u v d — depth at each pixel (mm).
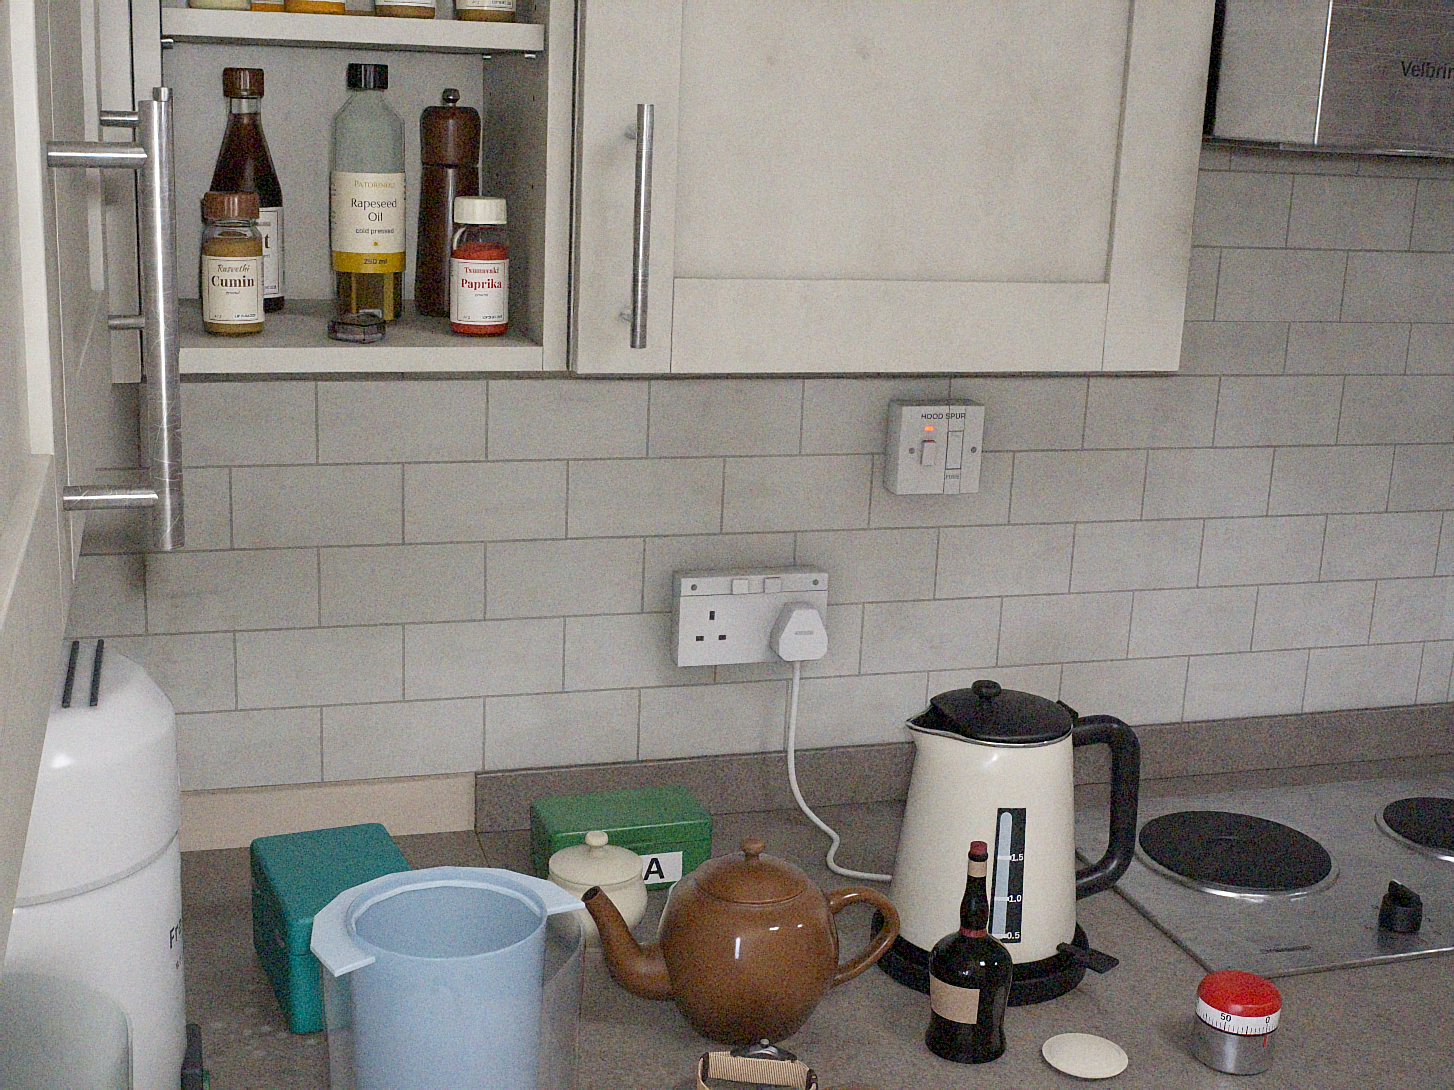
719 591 1665
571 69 1250
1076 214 1377
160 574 1546
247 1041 1306
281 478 1556
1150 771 1892
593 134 1246
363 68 1332
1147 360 1417
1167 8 1347
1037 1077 1304
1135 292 1399
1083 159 1367
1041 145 1354
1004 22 1321
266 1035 1316
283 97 1466
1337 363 1839
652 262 1281
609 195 1260
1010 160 1350
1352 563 1908
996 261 1367
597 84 1238
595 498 1643
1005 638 1806
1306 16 1256
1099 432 1778
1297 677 1924
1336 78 1246
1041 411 1754
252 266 1274
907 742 1804
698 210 1290
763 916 1300
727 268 1307
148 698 1054
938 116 1324
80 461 789
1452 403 1894
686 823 1576
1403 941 1525
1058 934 1423
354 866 1385
